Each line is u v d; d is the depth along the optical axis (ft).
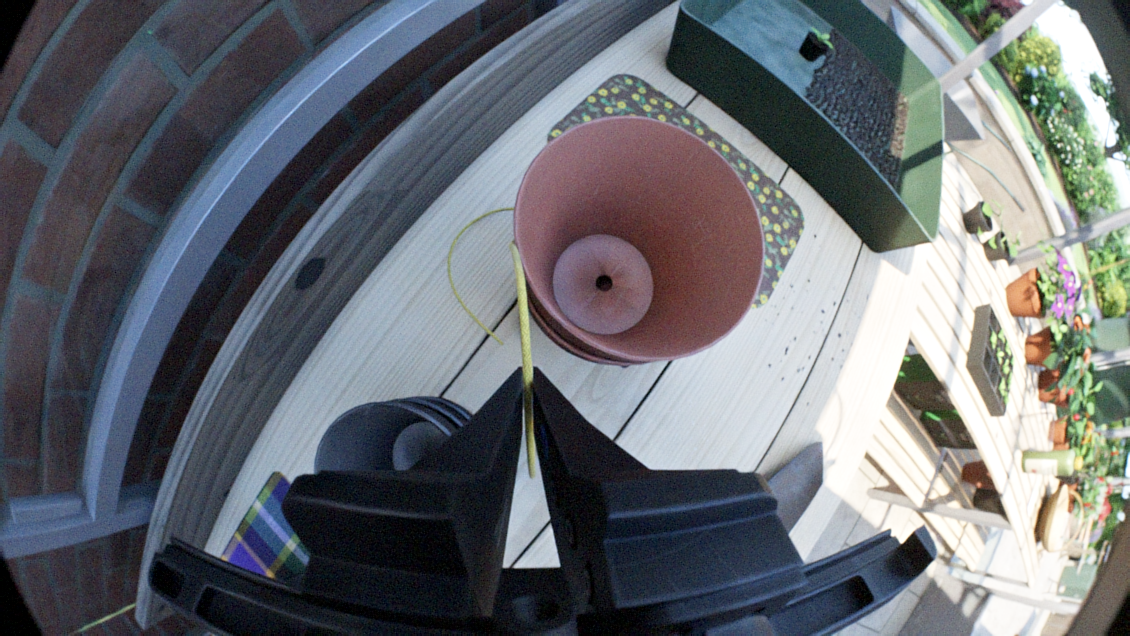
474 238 1.112
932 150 1.202
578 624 0.166
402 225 1.038
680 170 0.700
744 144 1.301
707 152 0.630
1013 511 1.558
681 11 1.009
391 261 1.070
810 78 1.439
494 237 1.119
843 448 1.142
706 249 0.752
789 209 1.266
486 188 1.143
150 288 0.443
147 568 0.459
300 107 0.553
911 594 3.899
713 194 0.684
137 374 0.442
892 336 1.254
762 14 1.500
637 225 0.905
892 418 3.174
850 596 0.165
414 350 1.036
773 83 1.025
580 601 0.216
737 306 0.600
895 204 1.015
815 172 1.223
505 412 0.301
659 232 0.873
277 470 0.908
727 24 1.428
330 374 0.989
